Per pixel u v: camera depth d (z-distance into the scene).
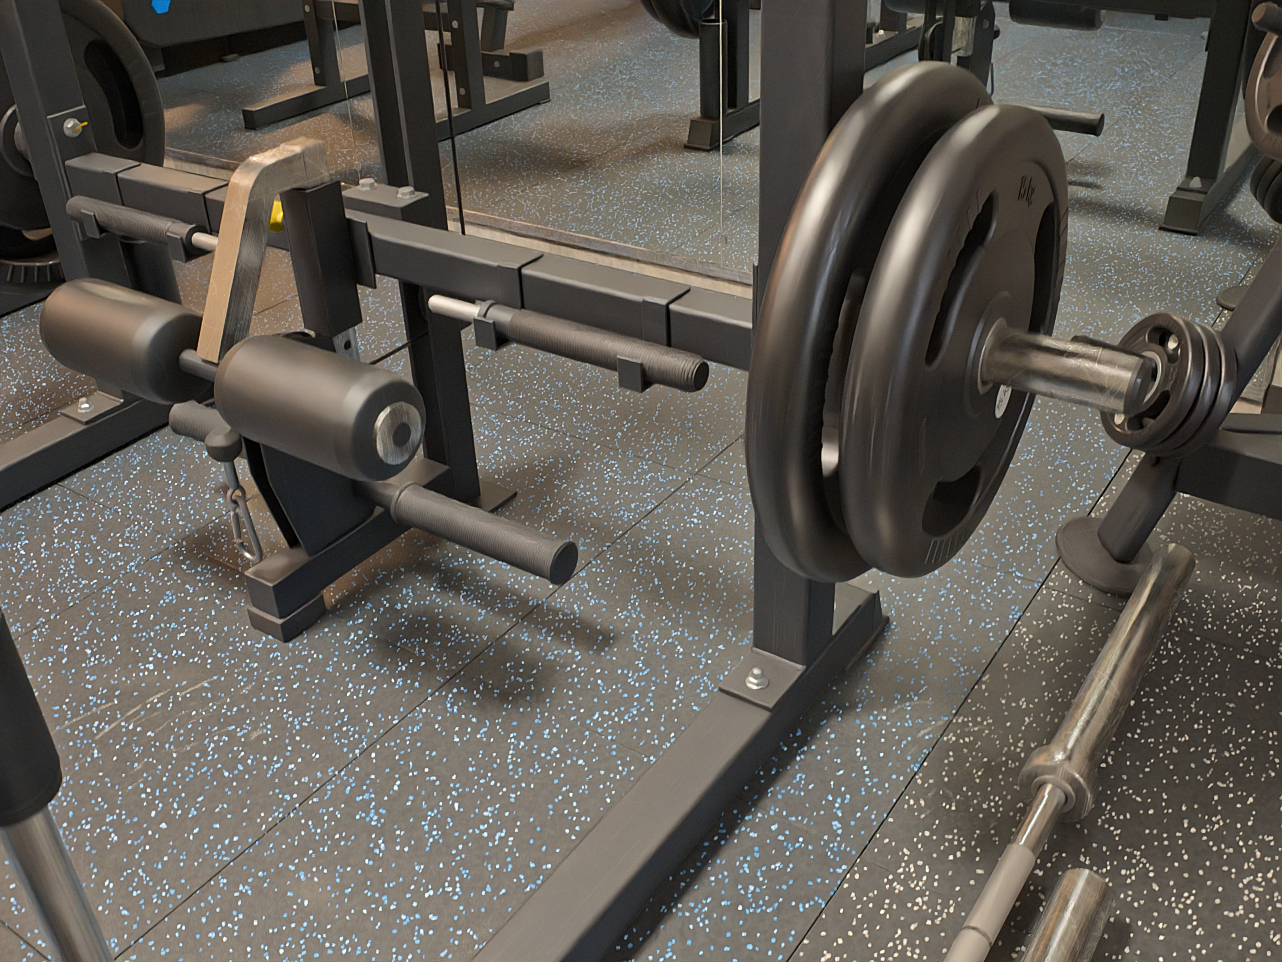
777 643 1.285
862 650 1.401
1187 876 1.123
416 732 1.325
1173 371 1.365
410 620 1.490
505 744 1.305
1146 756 1.255
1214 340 1.369
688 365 1.144
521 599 1.519
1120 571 1.512
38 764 0.537
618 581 1.543
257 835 1.207
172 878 1.163
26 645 1.472
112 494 1.761
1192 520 1.611
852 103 1.006
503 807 1.229
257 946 1.095
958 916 1.097
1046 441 1.796
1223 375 1.355
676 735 1.308
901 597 1.495
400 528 1.586
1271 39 1.311
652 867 1.098
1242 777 1.224
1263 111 1.300
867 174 0.884
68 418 1.827
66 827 1.222
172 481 1.786
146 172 1.593
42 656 1.454
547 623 1.477
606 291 1.207
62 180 1.666
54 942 0.594
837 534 1.025
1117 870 1.133
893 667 1.387
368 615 1.502
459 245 1.322
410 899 1.135
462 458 1.652
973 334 0.982
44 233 1.840
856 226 0.886
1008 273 1.015
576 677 1.392
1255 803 1.194
